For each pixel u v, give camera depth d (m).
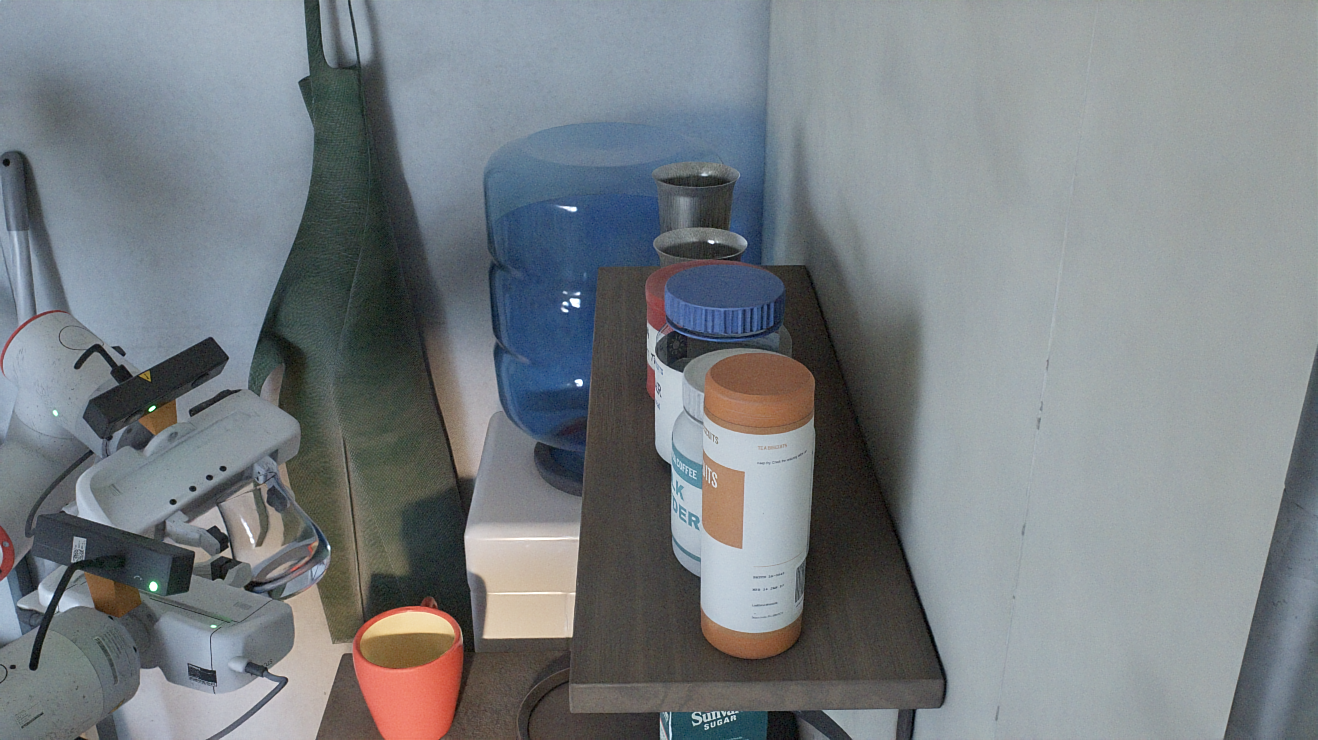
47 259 1.701
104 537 0.905
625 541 0.805
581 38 1.590
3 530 1.067
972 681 0.636
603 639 0.716
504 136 1.641
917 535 0.760
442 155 1.650
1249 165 0.343
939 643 0.706
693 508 0.746
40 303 1.728
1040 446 0.525
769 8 1.578
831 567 0.779
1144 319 0.416
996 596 0.592
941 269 0.694
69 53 1.586
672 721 1.113
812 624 0.728
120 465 1.078
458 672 1.300
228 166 1.651
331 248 1.652
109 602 0.918
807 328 1.104
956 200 0.660
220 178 1.658
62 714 0.849
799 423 0.642
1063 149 0.493
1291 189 0.321
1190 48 0.379
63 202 1.668
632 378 1.016
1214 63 0.363
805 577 0.769
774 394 0.632
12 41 1.578
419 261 1.712
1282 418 0.327
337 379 1.676
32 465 1.136
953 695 0.675
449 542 1.818
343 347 1.669
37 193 1.662
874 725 0.906
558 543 1.452
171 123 1.626
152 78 1.601
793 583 0.685
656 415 0.868
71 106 1.614
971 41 0.627
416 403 1.711
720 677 0.686
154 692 2.012
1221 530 0.362
